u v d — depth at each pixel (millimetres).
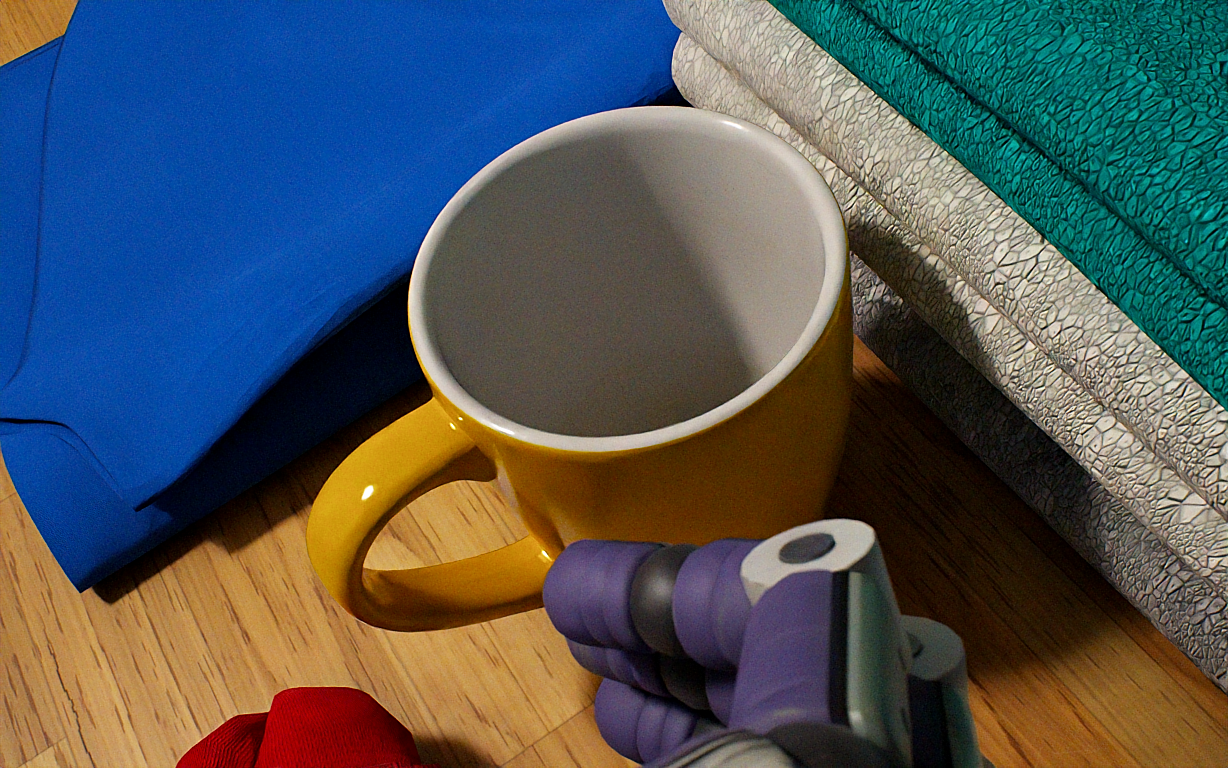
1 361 409
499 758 314
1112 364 232
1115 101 197
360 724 286
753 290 310
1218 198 185
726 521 257
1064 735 291
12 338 415
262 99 452
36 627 364
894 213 274
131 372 371
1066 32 206
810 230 266
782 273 295
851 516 333
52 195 448
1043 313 243
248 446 366
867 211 296
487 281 289
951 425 326
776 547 130
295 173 426
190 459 349
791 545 128
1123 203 198
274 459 369
